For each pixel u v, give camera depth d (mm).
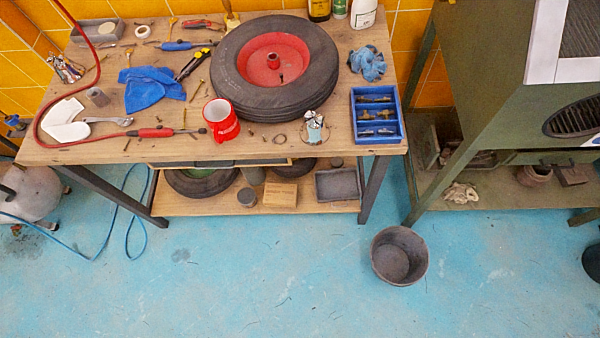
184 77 1025
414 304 1461
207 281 1565
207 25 1102
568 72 600
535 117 729
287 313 1478
